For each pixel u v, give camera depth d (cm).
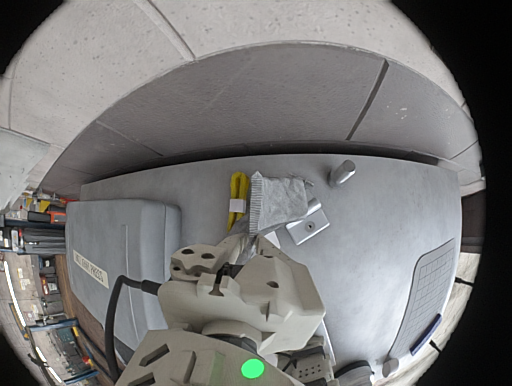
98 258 25.1
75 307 261.3
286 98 16.5
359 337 15.8
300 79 12.9
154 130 24.9
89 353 234.1
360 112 15.3
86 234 27.9
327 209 22.2
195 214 29.6
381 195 18.8
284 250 23.7
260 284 5.1
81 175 48.8
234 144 31.3
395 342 10.6
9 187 10.3
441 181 11.5
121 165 41.7
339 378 12.4
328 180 22.1
